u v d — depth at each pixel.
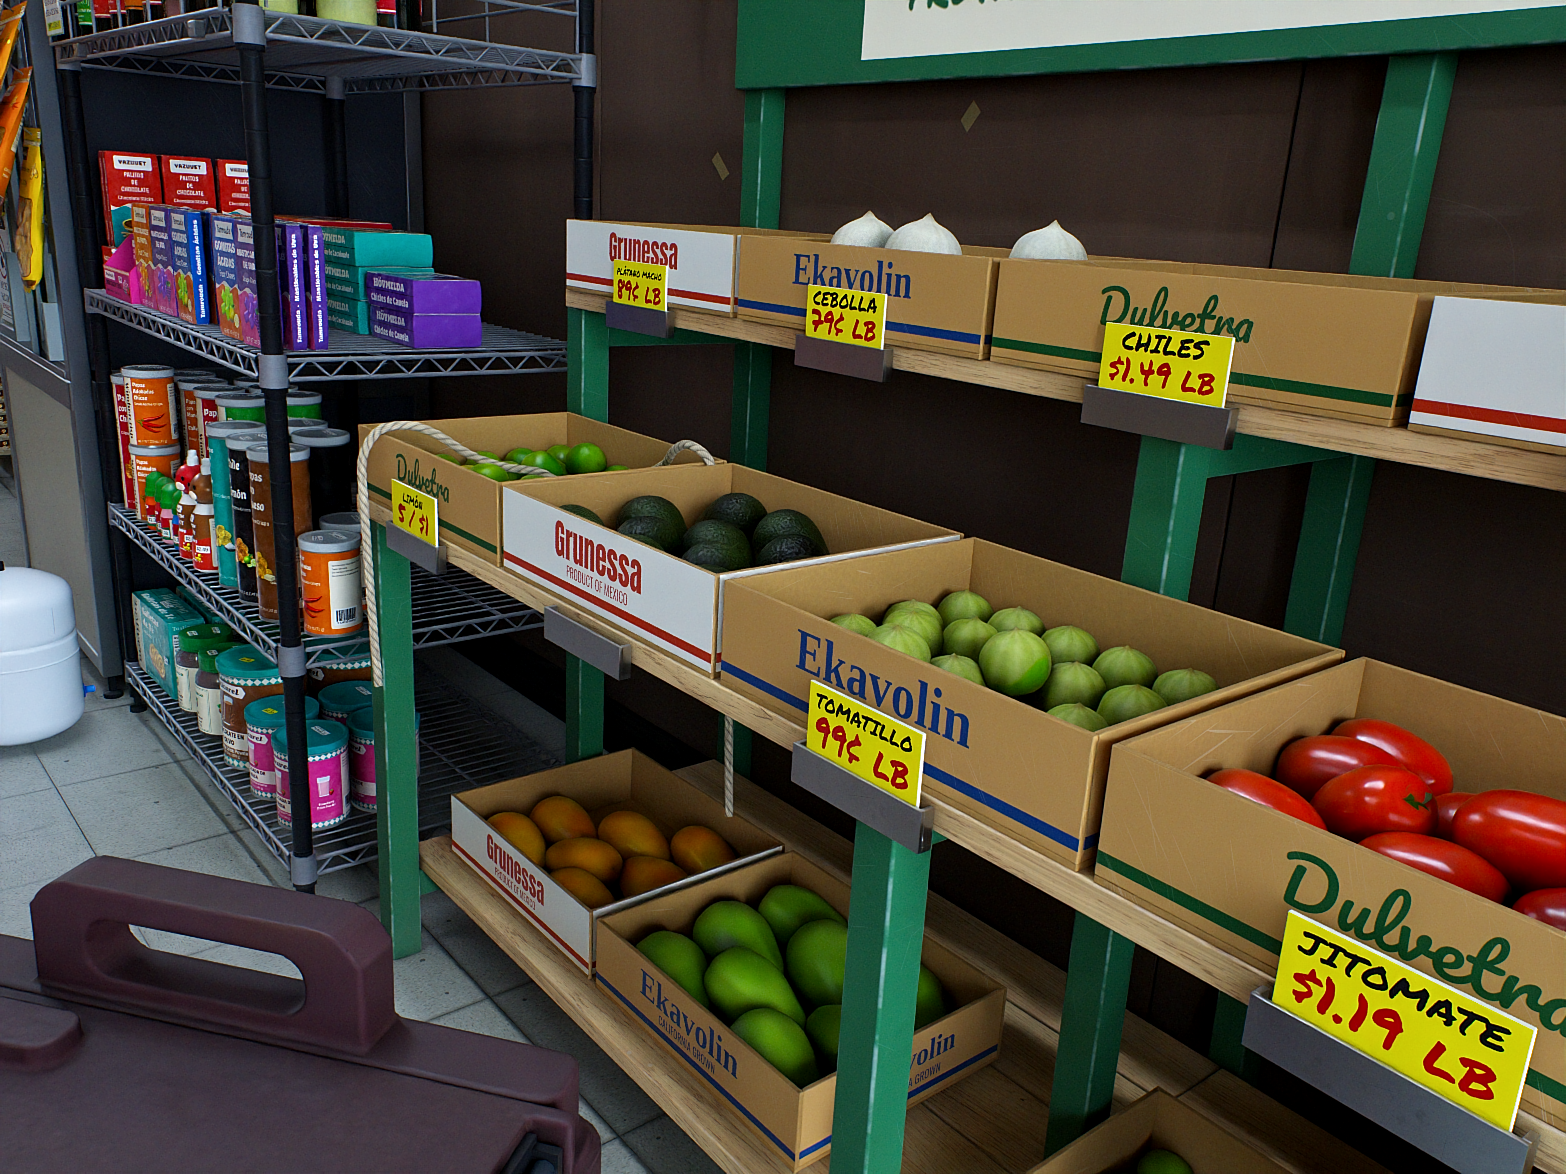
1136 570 1.004
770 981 1.306
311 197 2.429
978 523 1.551
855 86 1.607
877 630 0.921
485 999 1.598
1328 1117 1.301
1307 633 1.192
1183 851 0.669
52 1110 0.582
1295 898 0.623
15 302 2.447
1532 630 1.083
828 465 1.751
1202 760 0.754
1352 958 0.593
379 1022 0.642
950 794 0.799
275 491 1.565
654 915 1.423
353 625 1.680
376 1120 0.585
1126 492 1.377
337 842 1.954
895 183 1.577
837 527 1.262
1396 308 0.814
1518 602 1.089
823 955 1.360
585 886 1.481
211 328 1.754
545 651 2.482
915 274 1.132
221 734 2.041
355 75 2.254
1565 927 0.609
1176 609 0.971
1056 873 0.738
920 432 1.605
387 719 1.567
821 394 1.741
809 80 1.580
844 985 0.923
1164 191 1.291
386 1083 0.609
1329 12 1.078
